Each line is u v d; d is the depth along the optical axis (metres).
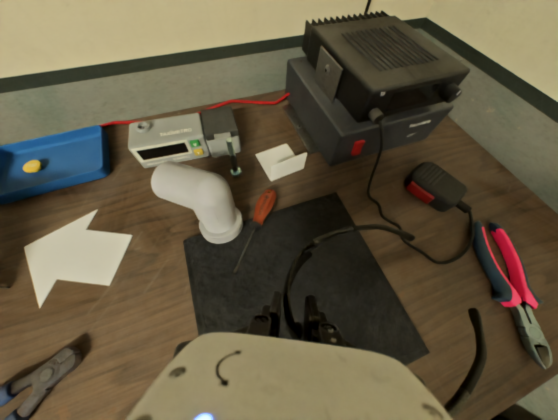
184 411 0.056
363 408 0.060
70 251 0.284
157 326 0.247
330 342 0.109
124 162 0.361
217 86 0.423
